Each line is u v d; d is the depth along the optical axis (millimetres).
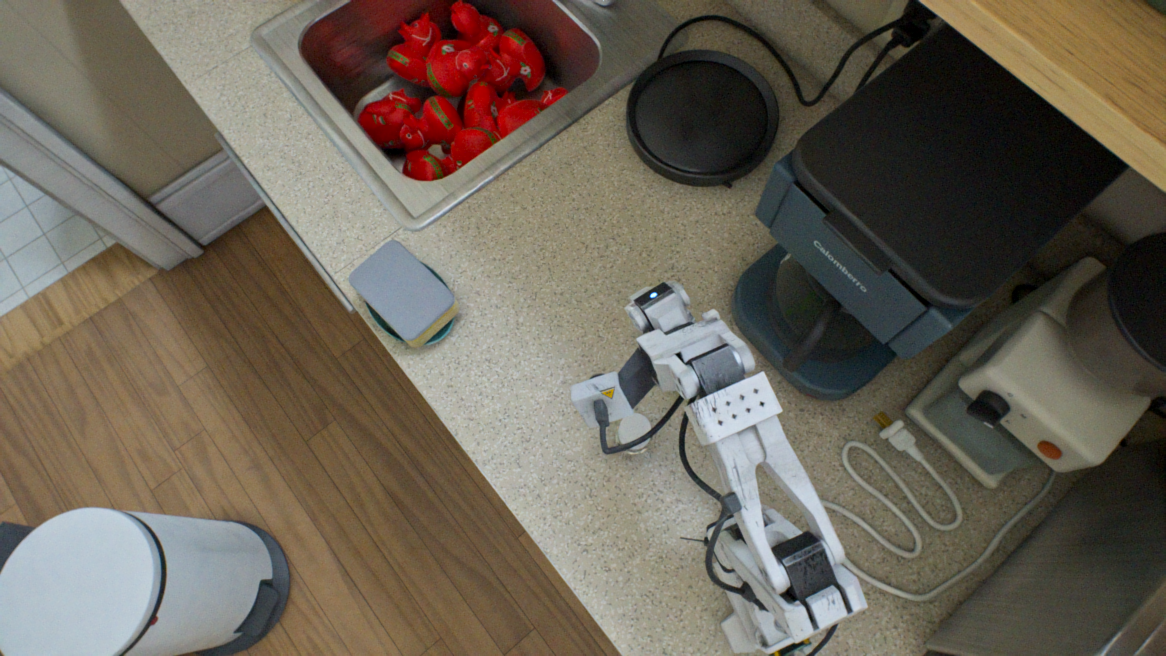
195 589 1240
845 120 504
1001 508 689
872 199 482
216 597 1307
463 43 994
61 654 1088
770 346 711
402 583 1525
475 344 752
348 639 1488
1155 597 443
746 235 793
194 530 1316
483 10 1061
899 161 492
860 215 478
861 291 523
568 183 818
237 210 1795
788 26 842
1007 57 390
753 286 733
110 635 1097
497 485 702
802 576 435
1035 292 646
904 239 472
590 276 778
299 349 1709
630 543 681
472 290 774
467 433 720
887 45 665
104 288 1760
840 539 681
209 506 1585
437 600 1512
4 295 1766
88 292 1756
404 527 1564
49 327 1726
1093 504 611
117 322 1738
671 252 787
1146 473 585
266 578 1490
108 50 1298
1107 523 563
